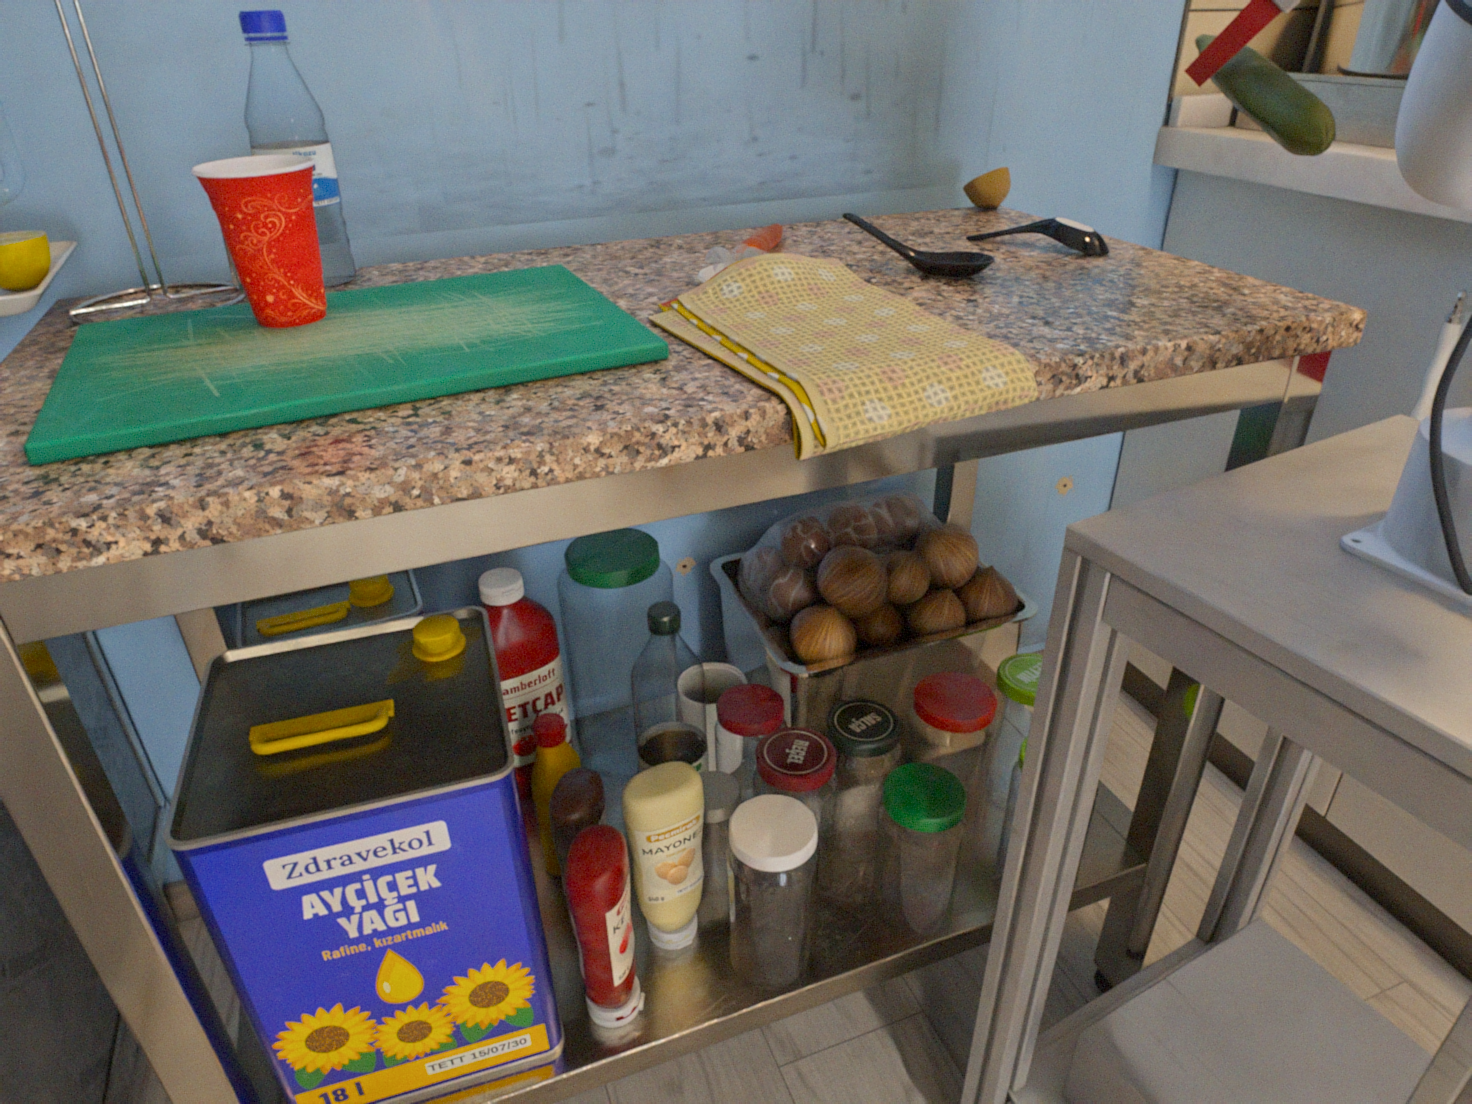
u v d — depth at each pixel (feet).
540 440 1.766
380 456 1.714
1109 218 4.247
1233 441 2.666
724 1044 3.643
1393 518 1.882
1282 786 3.000
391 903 2.320
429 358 2.056
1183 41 3.936
